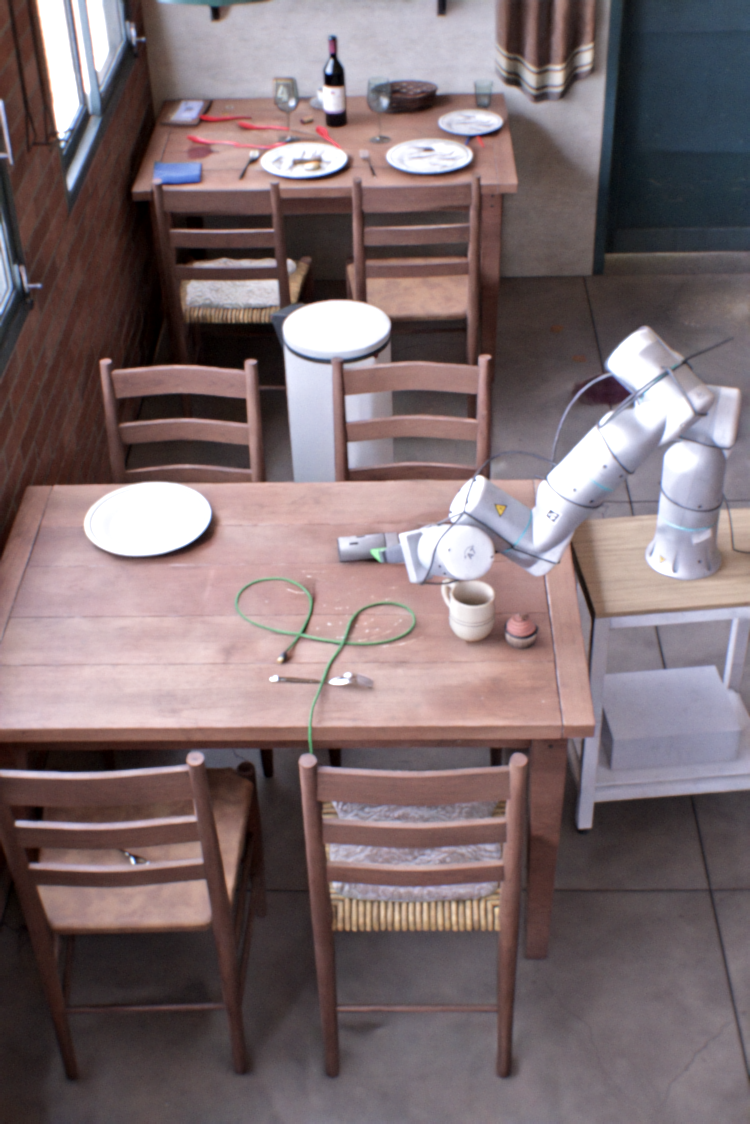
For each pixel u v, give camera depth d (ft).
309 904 11.120
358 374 11.560
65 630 9.881
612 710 11.487
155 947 10.851
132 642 9.762
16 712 9.262
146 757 12.405
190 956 10.775
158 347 17.938
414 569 9.343
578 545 10.860
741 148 18.620
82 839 8.479
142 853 9.597
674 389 8.584
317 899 8.881
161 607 10.042
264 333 16.864
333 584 10.183
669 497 10.257
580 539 10.917
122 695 9.356
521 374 17.166
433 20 17.188
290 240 18.889
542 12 16.914
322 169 15.788
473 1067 9.978
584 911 10.989
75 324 13.713
